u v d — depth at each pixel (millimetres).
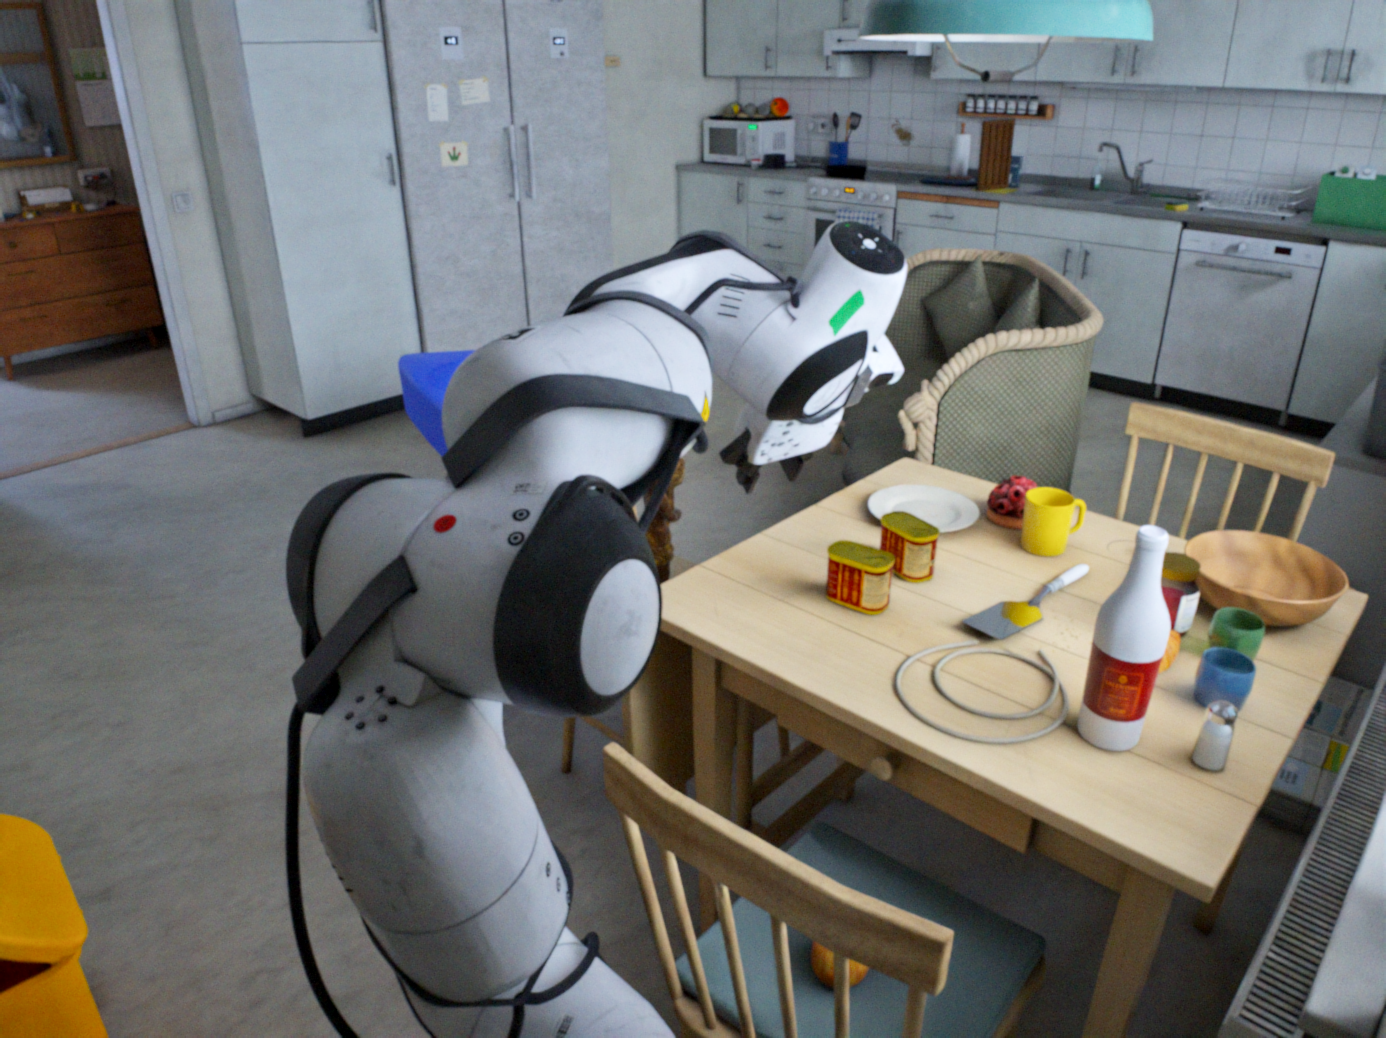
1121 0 1061
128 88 3755
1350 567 2402
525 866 513
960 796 1200
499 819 489
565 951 634
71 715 2420
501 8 4202
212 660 2652
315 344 4078
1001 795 1108
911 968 809
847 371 796
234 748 2307
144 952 1759
